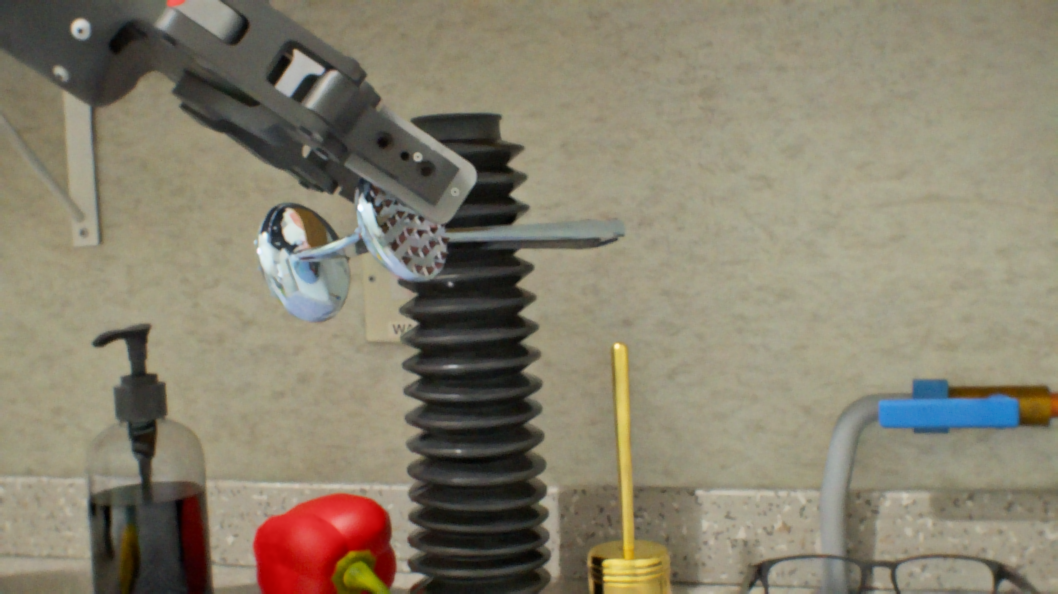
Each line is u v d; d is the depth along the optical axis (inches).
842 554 29.35
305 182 19.65
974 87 29.53
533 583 27.15
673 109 31.60
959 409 27.65
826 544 29.40
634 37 31.75
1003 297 29.68
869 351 30.65
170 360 36.24
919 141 29.97
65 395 37.36
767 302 31.27
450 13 33.09
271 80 16.33
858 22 30.18
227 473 35.97
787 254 31.05
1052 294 29.36
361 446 34.70
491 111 32.96
